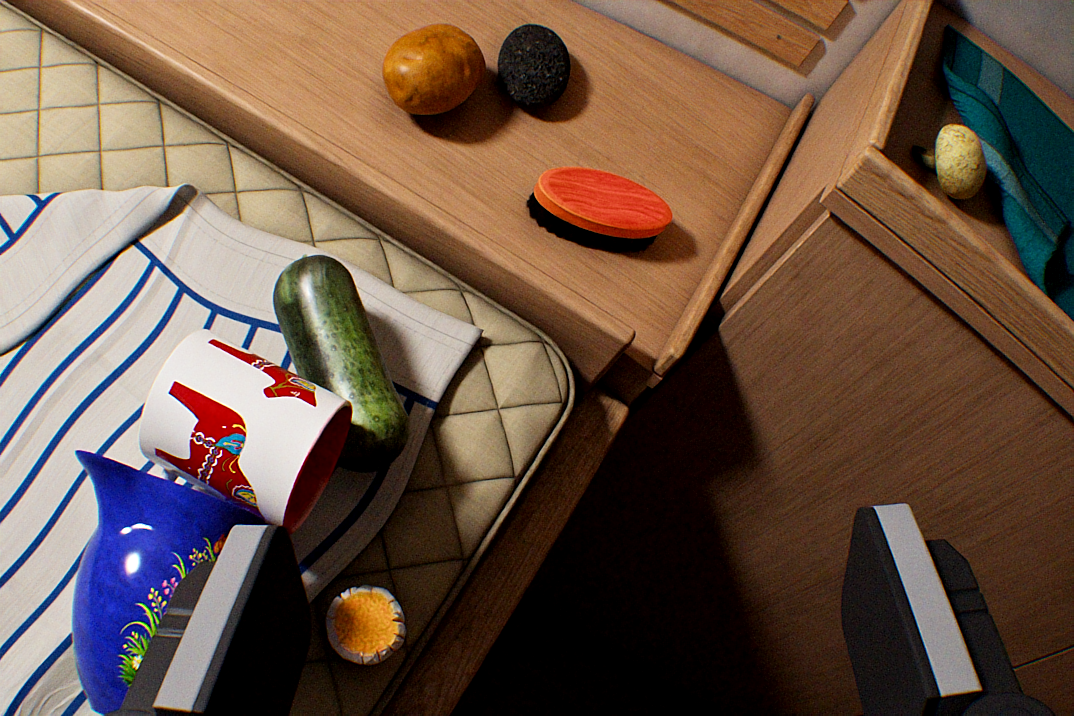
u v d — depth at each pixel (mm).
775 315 709
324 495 586
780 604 1001
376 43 798
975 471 710
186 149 676
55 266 586
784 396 767
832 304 672
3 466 519
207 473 488
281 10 783
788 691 1145
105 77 683
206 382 487
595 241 769
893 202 574
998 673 94
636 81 884
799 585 955
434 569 597
